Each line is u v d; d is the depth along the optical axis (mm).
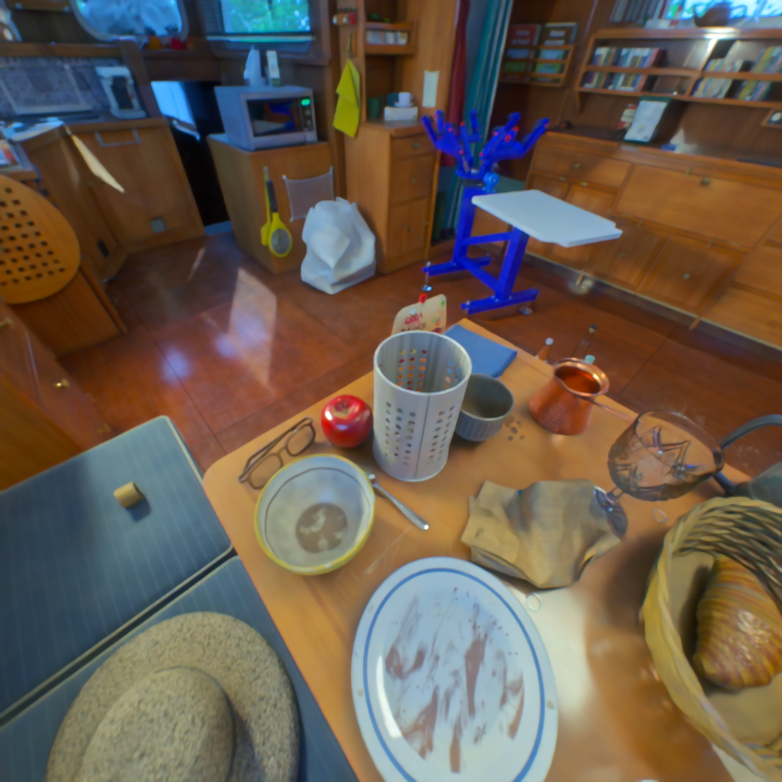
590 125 2270
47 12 2200
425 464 457
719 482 464
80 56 2219
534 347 1860
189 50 2547
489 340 709
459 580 380
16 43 2036
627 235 2020
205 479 479
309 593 382
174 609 605
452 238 2790
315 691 324
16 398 757
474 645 347
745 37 1567
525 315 2085
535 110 2466
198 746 415
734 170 1583
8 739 488
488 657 340
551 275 2469
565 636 358
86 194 2169
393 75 2109
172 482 776
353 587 387
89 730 483
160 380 1618
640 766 294
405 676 329
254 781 451
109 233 2365
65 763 463
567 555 387
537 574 381
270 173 1995
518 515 441
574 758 296
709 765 295
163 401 1524
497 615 358
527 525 417
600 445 535
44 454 860
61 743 477
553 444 534
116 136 2190
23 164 1362
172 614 599
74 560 656
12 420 774
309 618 365
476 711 312
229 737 453
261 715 498
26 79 2151
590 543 394
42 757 476
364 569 400
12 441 797
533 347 1860
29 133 1810
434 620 361
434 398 360
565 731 308
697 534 406
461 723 306
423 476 480
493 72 2070
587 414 533
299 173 2107
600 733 308
